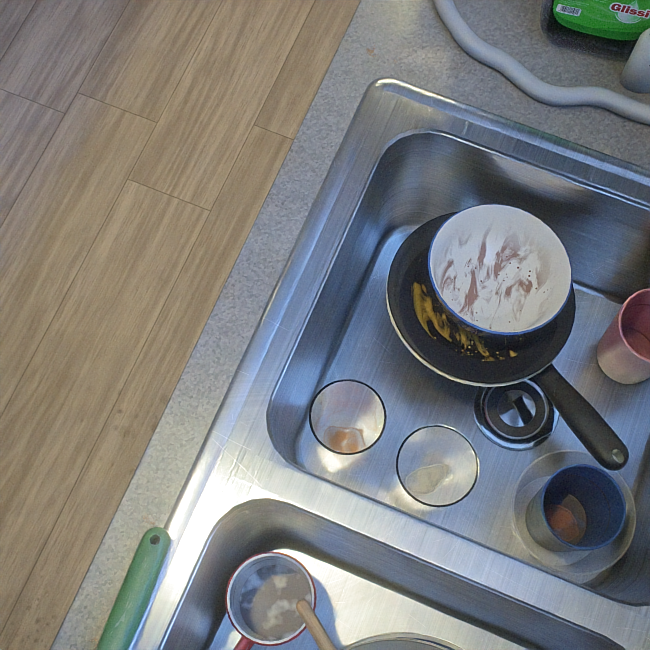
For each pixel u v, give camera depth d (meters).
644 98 0.912
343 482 0.976
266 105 1.942
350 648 0.903
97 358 1.774
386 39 0.930
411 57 0.924
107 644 0.729
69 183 1.885
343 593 0.942
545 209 0.942
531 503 0.930
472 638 0.930
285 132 1.923
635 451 0.988
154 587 0.757
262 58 1.977
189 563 0.773
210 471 0.796
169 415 0.813
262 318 0.837
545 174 0.890
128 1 2.018
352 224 0.878
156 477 0.797
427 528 0.783
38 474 1.706
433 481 0.964
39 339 1.785
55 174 1.891
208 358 0.829
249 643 0.851
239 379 0.819
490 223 0.948
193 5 2.016
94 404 1.747
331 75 0.917
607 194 0.881
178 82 1.958
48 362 1.771
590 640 0.787
